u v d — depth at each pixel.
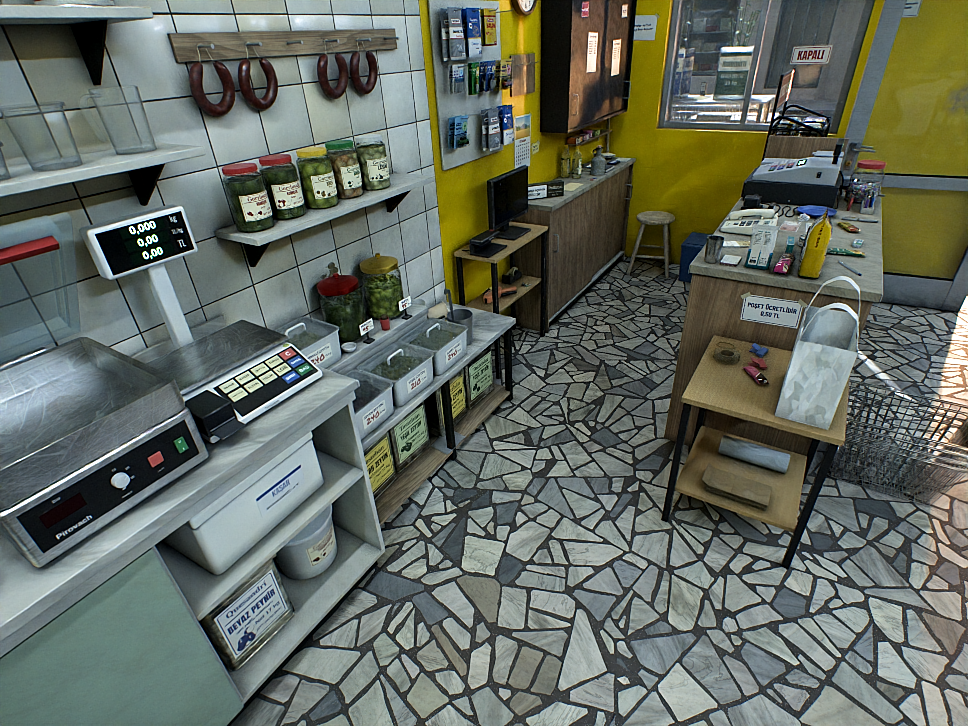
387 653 1.712
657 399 2.821
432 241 2.652
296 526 1.520
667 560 1.962
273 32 1.663
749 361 1.964
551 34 3.004
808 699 1.537
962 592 1.797
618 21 3.497
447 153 2.564
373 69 2.003
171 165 1.519
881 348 3.147
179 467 1.166
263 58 1.628
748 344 2.069
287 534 1.497
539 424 2.686
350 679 1.647
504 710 1.550
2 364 1.192
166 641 1.209
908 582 1.839
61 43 1.245
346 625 1.802
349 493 1.838
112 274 1.299
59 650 1.010
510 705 1.561
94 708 1.100
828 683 1.571
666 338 3.374
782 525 1.856
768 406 1.728
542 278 3.250
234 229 1.671
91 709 1.095
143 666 1.174
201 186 1.607
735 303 2.061
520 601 1.847
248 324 1.596
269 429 1.329
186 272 1.633
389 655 1.706
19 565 1.004
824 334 1.737
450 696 1.591
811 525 2.066
